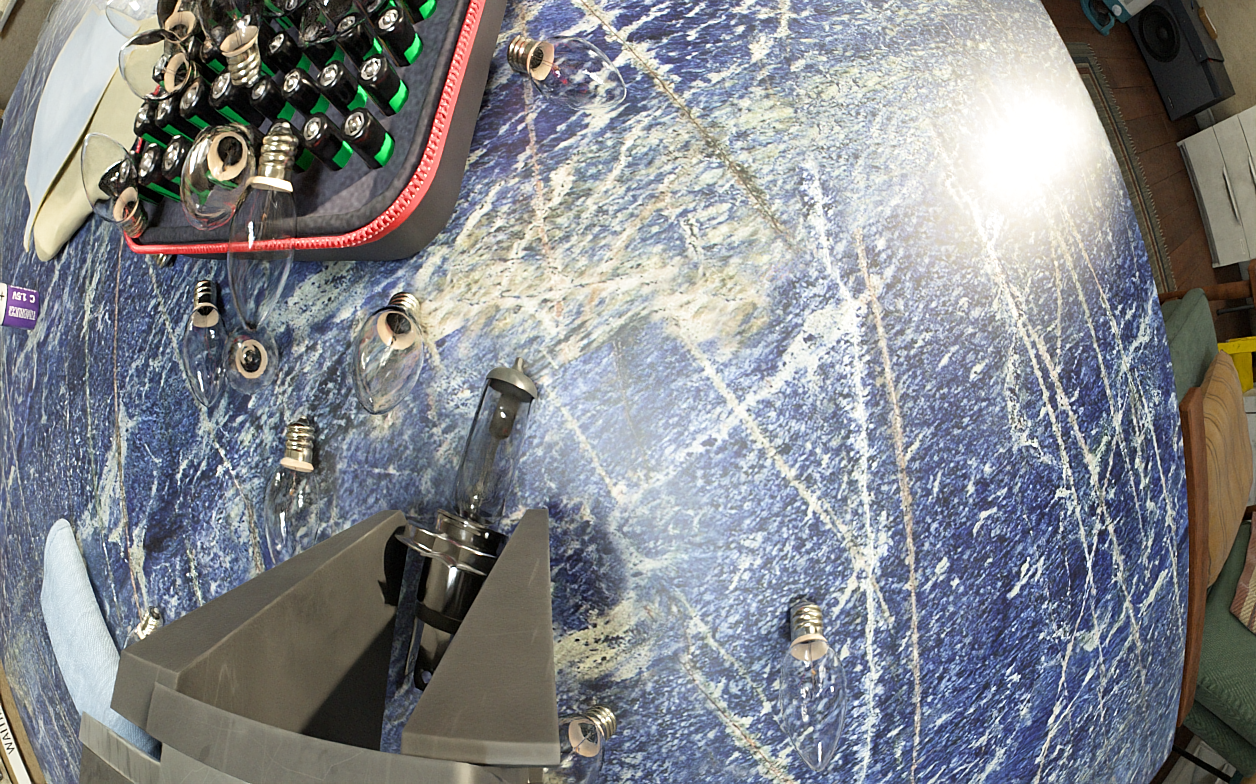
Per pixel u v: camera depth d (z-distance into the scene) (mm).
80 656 112
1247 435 533
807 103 162
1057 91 172
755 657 161
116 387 141
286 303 150
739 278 160
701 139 160
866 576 163
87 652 115
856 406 163
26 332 129
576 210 157
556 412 157
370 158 115
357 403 152
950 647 166
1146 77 1166
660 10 159
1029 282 169
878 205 164
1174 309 784
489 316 155
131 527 142
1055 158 171
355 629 99
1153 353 176
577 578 157
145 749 122
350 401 152
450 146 132
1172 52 967
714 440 160
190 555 146
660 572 159
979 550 166
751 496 160
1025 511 168
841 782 163
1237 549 617
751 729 160
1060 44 173
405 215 121
